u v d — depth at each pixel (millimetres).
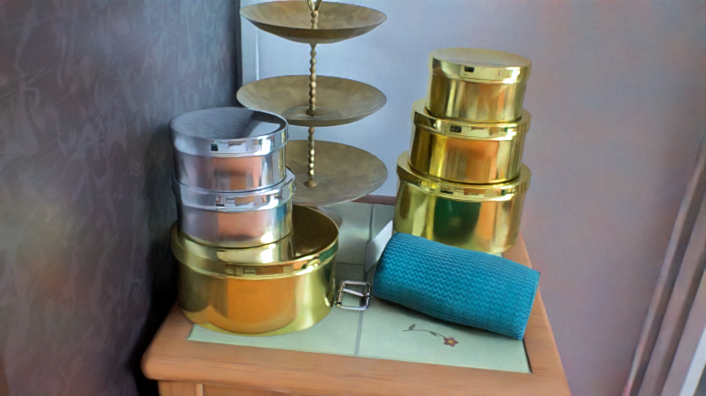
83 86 454
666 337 853
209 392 586
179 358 558
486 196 700
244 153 541
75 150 450
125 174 539
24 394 410
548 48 839
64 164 437
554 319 1026
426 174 722
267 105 734
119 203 532
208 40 742
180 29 645
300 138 927
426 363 567
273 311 579
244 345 580
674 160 891
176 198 584
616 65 841
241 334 587
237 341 582
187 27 665
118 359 557
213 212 561
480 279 589
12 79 370
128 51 525
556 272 987
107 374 536
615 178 910
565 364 1064
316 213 641
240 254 566
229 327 586
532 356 582
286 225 596
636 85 850
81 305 479
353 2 835
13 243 384
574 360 1058
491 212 713
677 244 846
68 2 424
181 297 607
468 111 681
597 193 923
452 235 726
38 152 403
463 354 581
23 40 377
